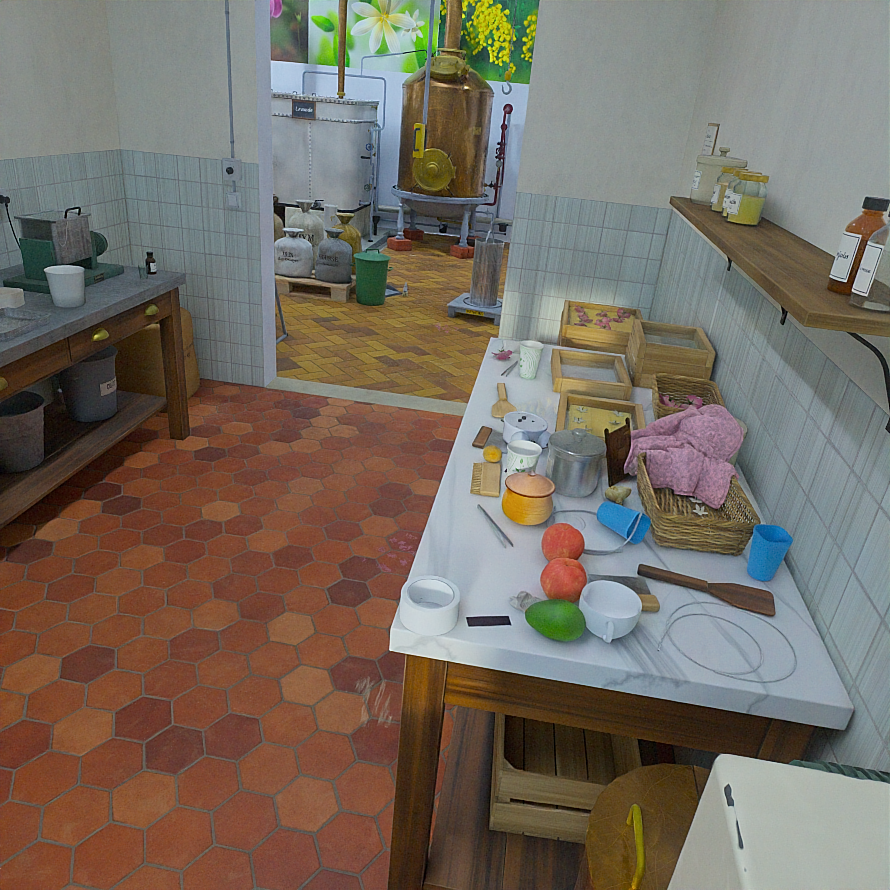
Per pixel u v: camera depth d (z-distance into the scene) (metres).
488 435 1.870
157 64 3.674
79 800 1.816
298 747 2.024
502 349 2.576
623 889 0.789
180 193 3.946
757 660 1.189
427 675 1.247
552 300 3.882
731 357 2.132
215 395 4.207
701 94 3.243
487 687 1.248
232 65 3.621
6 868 1.645
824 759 1.202
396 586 2.727
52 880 1.630
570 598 1.248
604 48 3.339
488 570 1.352
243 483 3.320
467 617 1.221
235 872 1.686
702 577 1.393
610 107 3.440
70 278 2.686
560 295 3.864
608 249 3.723
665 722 1.220
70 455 3.012
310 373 4.662
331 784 1.926
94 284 3.055
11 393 2.388
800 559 1.423
